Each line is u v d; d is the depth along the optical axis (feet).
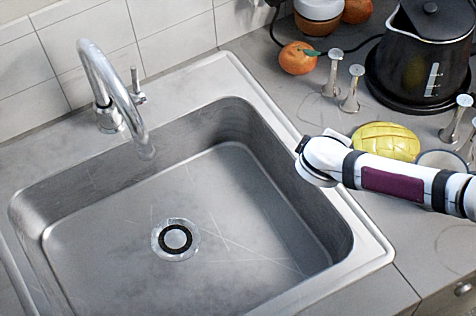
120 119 4.532
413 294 3.822
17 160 4.502
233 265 4.539
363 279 3.891
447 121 4.423
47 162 4.476
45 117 4.606
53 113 4.613
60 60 4.237
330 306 3.821
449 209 2.835
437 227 4.029
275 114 4.543
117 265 4.602
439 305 4.994
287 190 4.710
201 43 4.786
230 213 4.749
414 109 4.412
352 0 4.806
